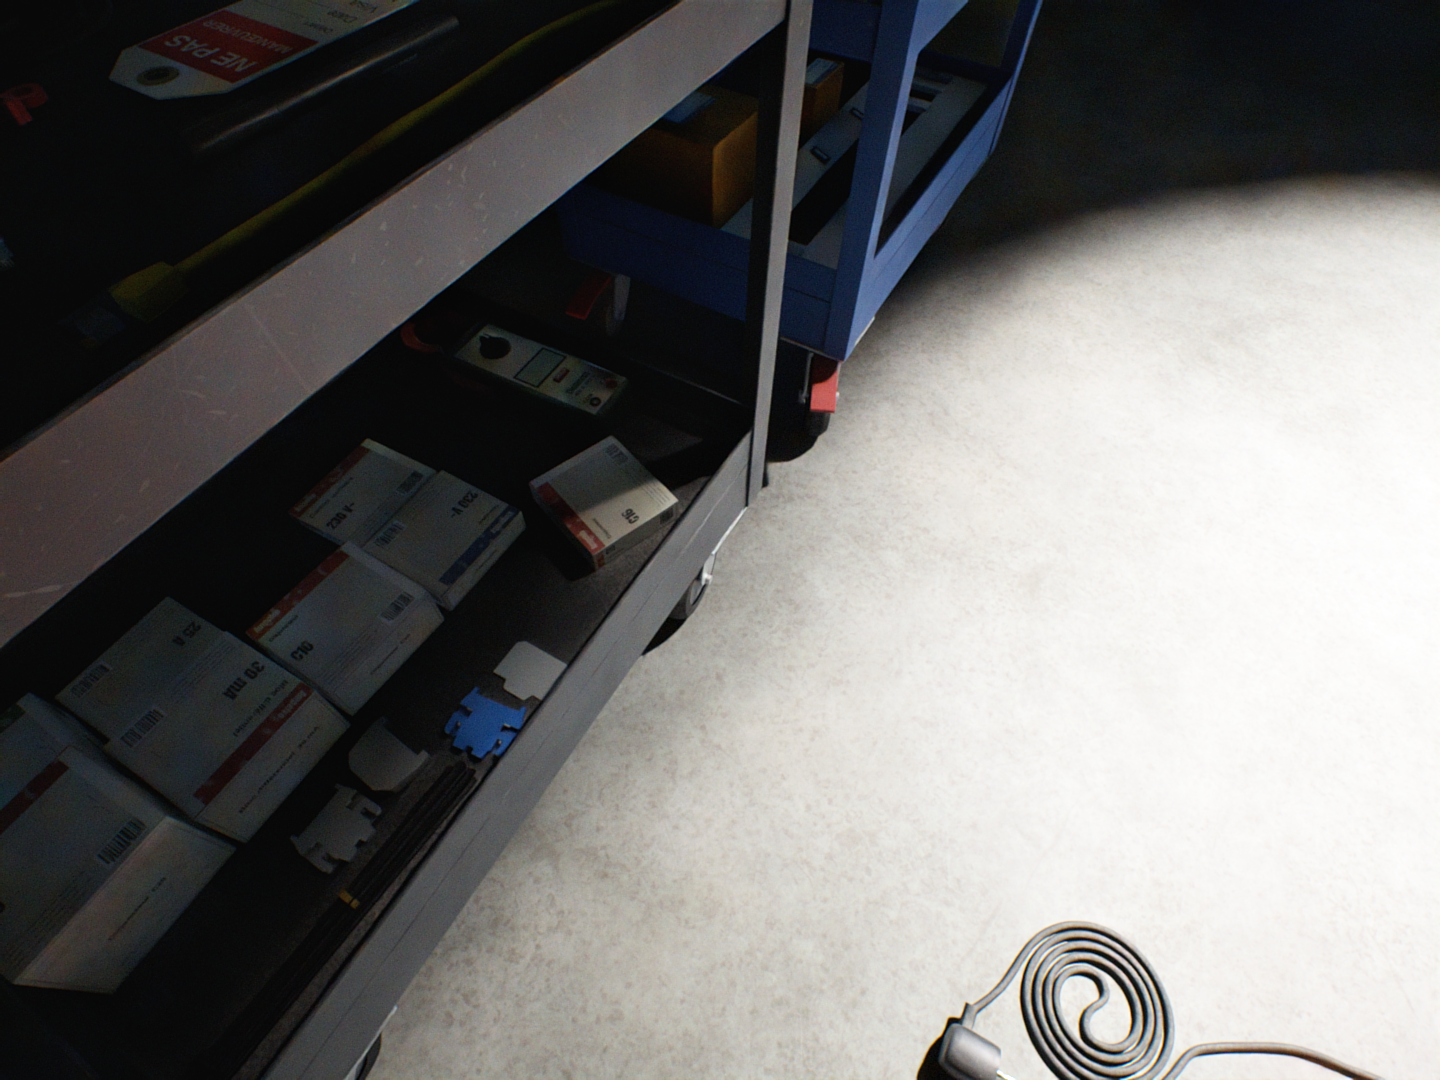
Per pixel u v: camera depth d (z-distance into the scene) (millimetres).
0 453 161
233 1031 400
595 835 670
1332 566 841
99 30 355
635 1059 577
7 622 175
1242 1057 581
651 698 744
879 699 746
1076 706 744
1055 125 1395
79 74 331
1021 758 714
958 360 1027
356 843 469
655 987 604
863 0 605
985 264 1150
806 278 779
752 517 872
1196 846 670
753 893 645
